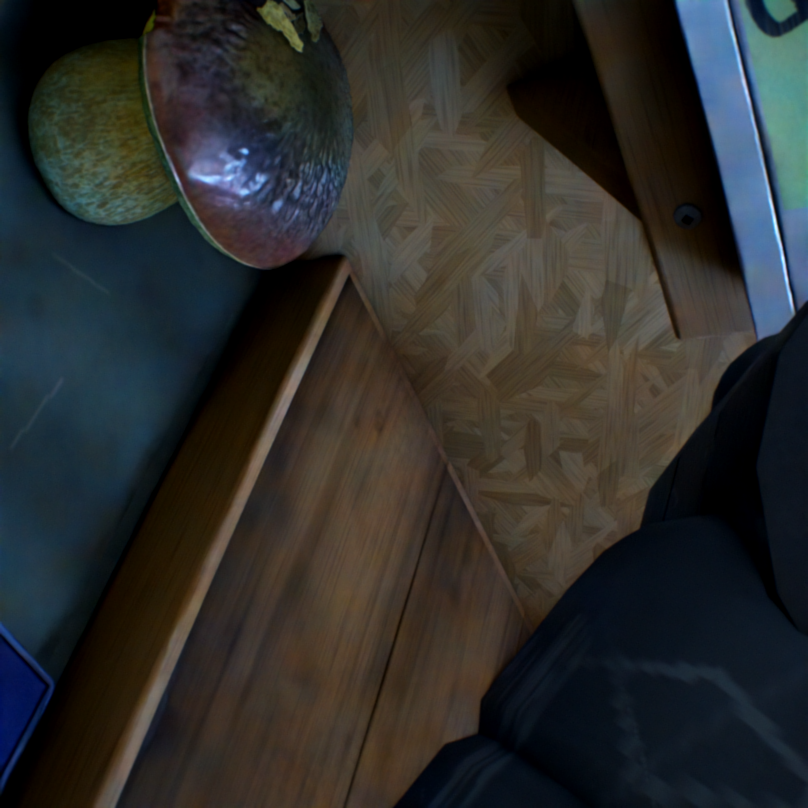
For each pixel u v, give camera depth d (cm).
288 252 39.6
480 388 59.8
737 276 32.8
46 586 38.8
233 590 42.9
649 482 61.8
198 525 43.1
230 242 37.0
